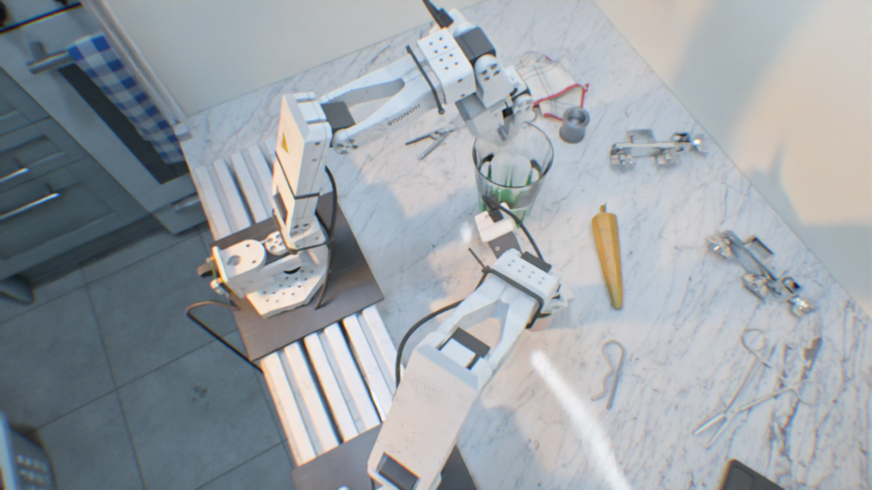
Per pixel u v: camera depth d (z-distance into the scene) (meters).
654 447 0.633
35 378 1.568
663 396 0.656
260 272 0.621
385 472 0.457
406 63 0.500
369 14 0.844
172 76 0.777
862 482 0.614
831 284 0.709
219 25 0.747
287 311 0.663
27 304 1.661
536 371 0.672
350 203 0.775
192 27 0.732
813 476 0.618
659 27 0.807
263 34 0.788
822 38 0.593
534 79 0.830
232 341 1.598
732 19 0.686
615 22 0.893
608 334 0.689
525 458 0.632
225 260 0.611
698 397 0.655
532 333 0.692
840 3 0.561
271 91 0.862
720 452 0.630
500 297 0.482
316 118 0.472
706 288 0.711
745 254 0.707
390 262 0.737
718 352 0.677
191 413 1.517
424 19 0.902
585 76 0.859
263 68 0.836
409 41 0.898
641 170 0.786
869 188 0.617
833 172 0.648
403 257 0.739
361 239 0.752
